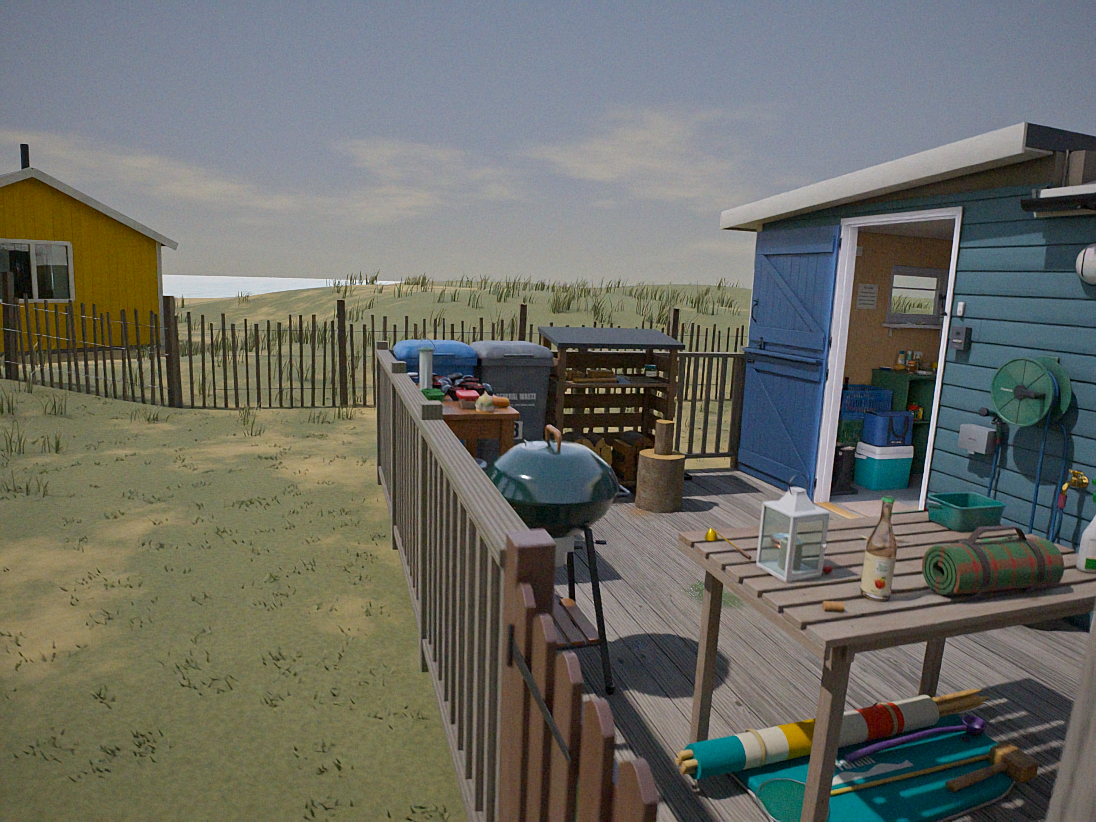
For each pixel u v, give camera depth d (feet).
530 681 3.695
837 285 15.388
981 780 6.521
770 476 17.675
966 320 12.229
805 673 8.856
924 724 7.307
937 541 6.965
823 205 15.404
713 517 15.008
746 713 7.966
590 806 2.849
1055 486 10.659
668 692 8.360
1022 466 11.198
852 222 14.874
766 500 16.356
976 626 5.584
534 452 7.920
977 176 11.934
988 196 11.685
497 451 15.120
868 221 14.415
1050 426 10.713
